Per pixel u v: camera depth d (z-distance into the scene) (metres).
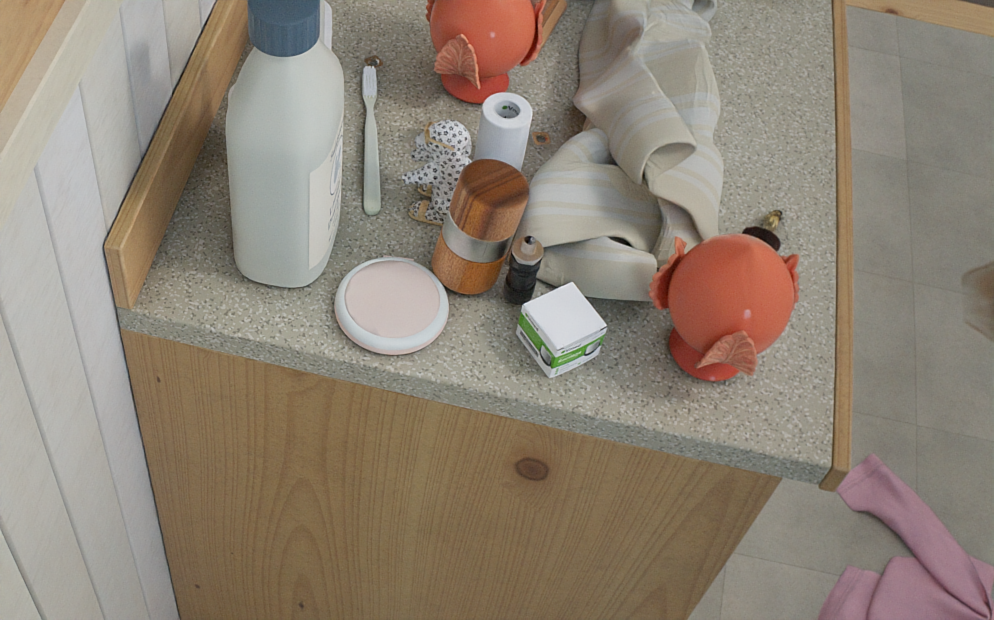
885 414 1.962
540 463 1.062
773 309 0.905
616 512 1.088
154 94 1.064
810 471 0.951
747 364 0.924
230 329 1.054
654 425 0.973
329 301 1.066
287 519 1.296
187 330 1.067
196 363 1.105
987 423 1.934
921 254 2.156
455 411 1.039
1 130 0.759
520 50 1.128
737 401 0.981
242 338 1.051
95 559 1.186
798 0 1.269
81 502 1.104
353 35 1.264
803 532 1.847
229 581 1.478
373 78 1.215
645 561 1.142
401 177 1.145
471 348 1.028
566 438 1.020
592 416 0.984
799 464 0.948
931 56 2.466
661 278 0.975
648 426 0.973
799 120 1.164
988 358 2.011
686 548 1.101
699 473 1.001
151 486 1.342
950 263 2.139
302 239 1.019
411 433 1.087
